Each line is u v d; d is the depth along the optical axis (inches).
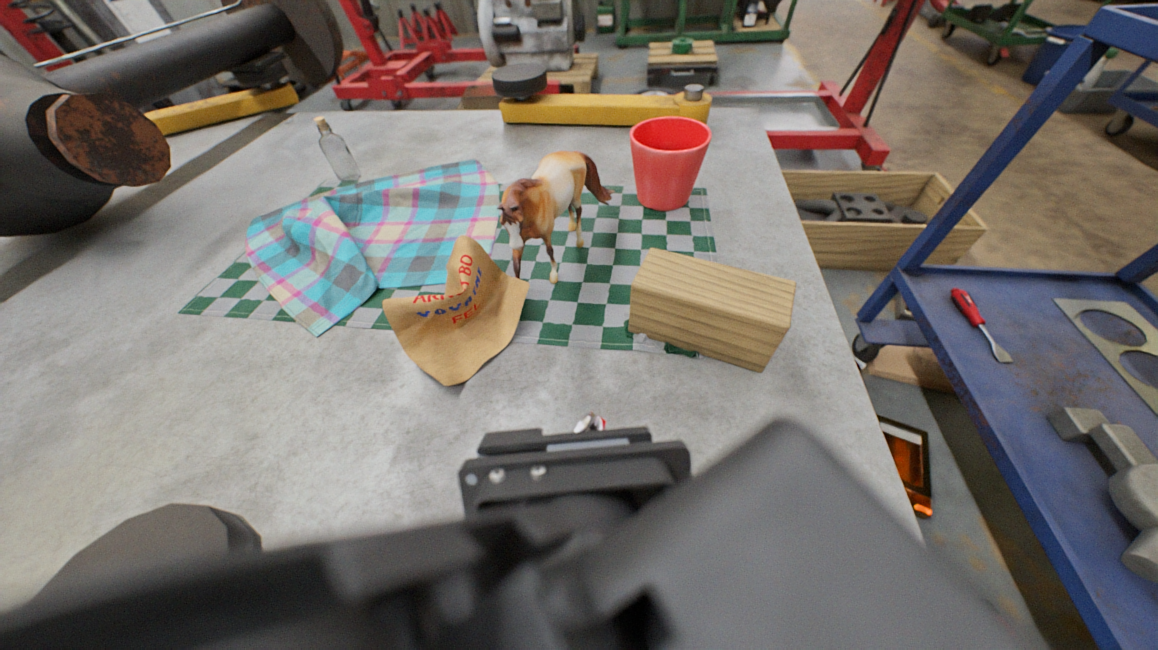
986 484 34.71
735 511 2.35
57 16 77.27
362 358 15.80
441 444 13.09
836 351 14.50
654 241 19.54
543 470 6.14
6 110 16.69
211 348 16.73
